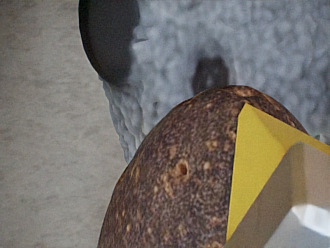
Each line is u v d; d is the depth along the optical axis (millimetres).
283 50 223
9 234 929
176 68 226
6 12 952
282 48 223
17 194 932
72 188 927
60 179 929
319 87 225
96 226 921
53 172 930
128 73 230
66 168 930
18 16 950
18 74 944
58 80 939
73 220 924
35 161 933
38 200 929
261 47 223
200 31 225
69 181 928
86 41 230
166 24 224
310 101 225
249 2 223
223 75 228
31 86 942
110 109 249
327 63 226
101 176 925
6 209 932
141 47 225
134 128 239
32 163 934
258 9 224
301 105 225
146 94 231
